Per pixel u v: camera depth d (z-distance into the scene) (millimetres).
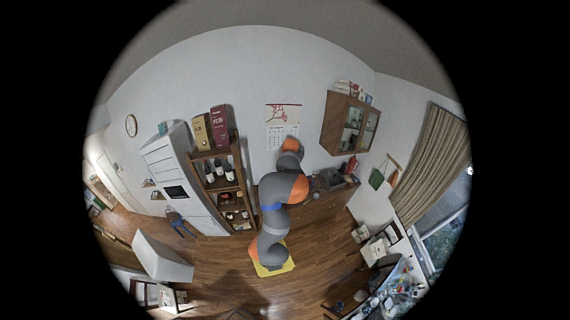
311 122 1068
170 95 468
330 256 1283
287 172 523
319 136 1201
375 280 464
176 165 613
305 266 1200
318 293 738
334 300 532
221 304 451
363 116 823
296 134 1111
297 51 557
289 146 769
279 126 1013
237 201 1238
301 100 898
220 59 471
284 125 1019
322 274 1035
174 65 290
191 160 658
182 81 451
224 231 1408
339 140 932
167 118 584
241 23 230
